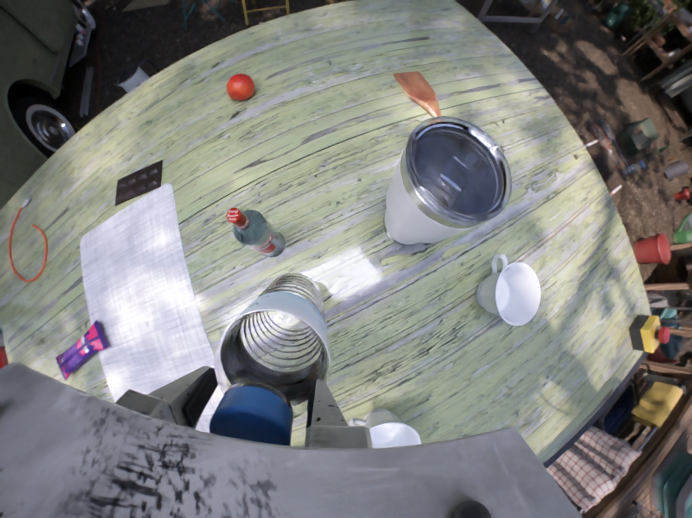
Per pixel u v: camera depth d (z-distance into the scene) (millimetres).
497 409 332
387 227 341
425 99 396
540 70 1533
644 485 338
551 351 346
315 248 363
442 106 406
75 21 1157
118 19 1605
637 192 1394
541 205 383
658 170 1464
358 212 372
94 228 359
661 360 722
